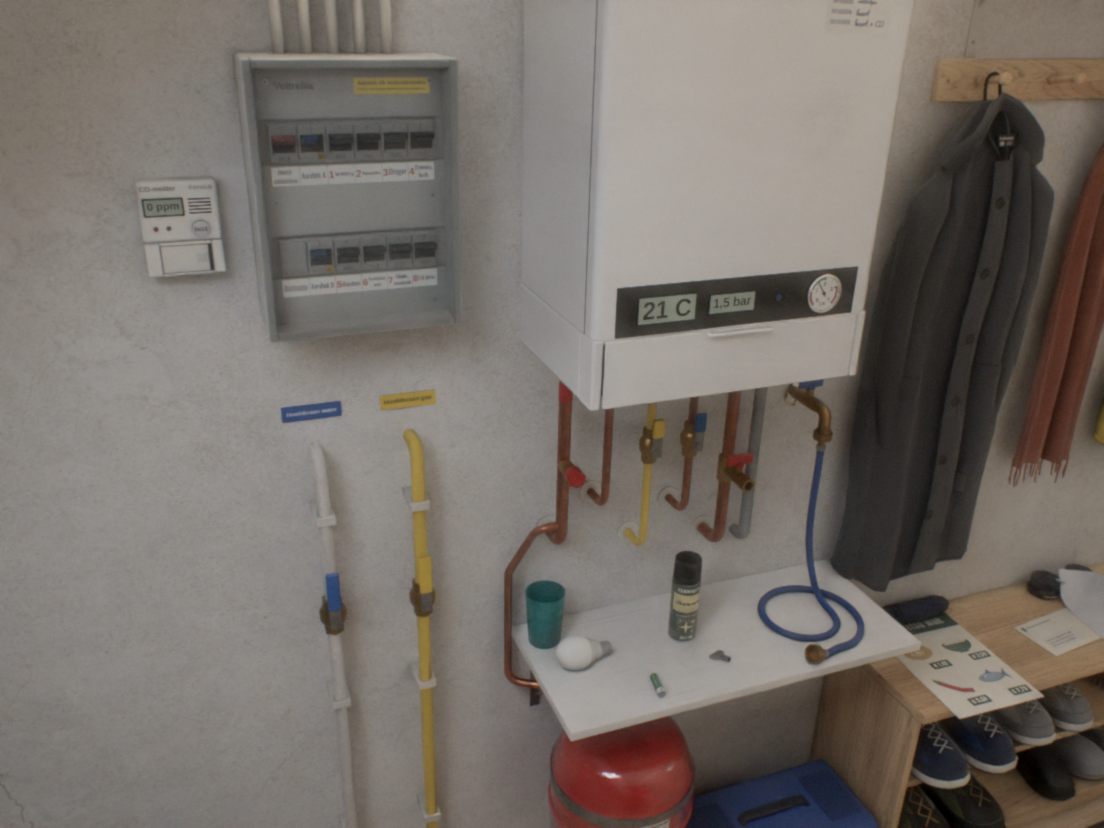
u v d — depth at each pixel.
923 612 2.141
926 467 1.896
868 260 1.383
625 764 1.711
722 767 2.186
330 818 1.822
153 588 1.504
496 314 1.532
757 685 1.662
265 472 1.495
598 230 1.214
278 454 1.491
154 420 1.400
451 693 1.808
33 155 1.211
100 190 1.255
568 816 1.759
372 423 1.528
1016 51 1.697
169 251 1.283
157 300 1.335
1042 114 1.774
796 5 1.184
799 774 2.122
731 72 1.188
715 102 1.196
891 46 1.256
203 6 1.214
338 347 1.458
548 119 1.314
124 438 1.394
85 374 1.339
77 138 1.221
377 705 1.756
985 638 2.109
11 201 1.222
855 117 1.279
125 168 1.255
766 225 1.296
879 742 2.023
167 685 1.581
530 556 1.748
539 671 1.679
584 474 1.563
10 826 1.578
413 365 1.514
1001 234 1.689
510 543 1.720
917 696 1.930
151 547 1.476
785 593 1.914
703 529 1.845
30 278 1.266
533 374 1.600
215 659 1.594
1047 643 2.096
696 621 1.760
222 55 1.244
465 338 1.529
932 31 1.618
